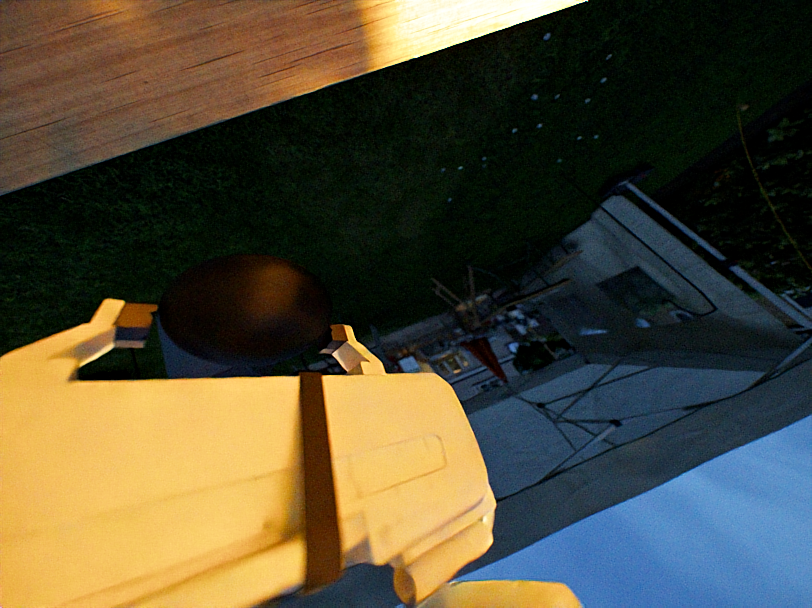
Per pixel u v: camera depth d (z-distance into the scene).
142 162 0.719
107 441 0.064
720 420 1.554
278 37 0.209
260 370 1.405
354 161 0.990
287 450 0.083
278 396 0.095
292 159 0.884
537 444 3.330
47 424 0.061
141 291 1.225
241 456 0.075
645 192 2.912
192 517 0.063
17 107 0.191
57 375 0.073
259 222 1.083
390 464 0.100
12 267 0.864
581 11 0.789
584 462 1.527
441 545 0.098
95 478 0.058
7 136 0.203
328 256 1.579
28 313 1.083
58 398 0.065
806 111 2.174
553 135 1.308
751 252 3.063
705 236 3.368
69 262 0.929
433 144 1.061
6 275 0.867
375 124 0.880
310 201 1.098
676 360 2.829
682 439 1.537
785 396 1.573
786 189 2.509
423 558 0.091
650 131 1.649
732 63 1.314
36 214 0.741
